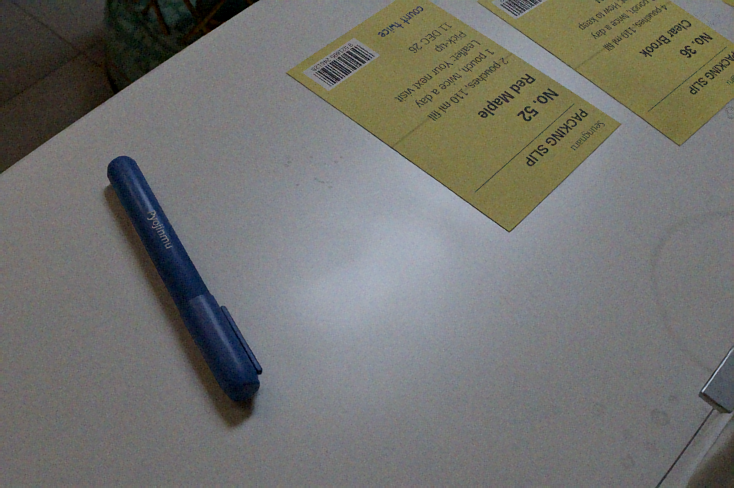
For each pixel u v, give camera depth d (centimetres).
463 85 51.8
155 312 41.3
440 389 40.4
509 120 50.5
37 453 36.7
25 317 40.4
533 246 45.6
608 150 50.0
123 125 47.7
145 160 46.4
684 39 56.5
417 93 51.0
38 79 170.1
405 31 54.0
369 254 44.3
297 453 38.0
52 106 166.3
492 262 44.8
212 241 43.9
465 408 40.0
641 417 40.5
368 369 40.7
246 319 41.6
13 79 169.5
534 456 38.9
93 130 47.3
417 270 44.1
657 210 47.8
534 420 39.9
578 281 44.6
